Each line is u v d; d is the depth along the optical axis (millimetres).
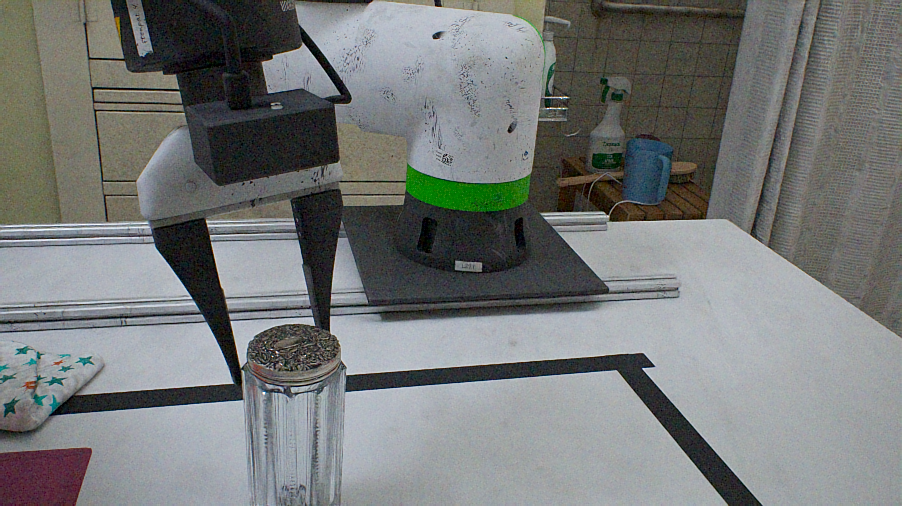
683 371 727
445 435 614
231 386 652
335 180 493
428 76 761
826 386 721
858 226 1935
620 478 582
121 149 1466
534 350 742
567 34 2514
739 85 1761
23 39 1374
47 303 715
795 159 1770
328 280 504
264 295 761
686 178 2223
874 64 1803
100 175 1478
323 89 797
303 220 489
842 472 608
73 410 608
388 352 719
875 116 1841
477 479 569
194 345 706
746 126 1744
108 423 597
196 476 551
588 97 2617
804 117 1738
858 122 1855
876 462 622
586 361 730
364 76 774
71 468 548
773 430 652
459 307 805
